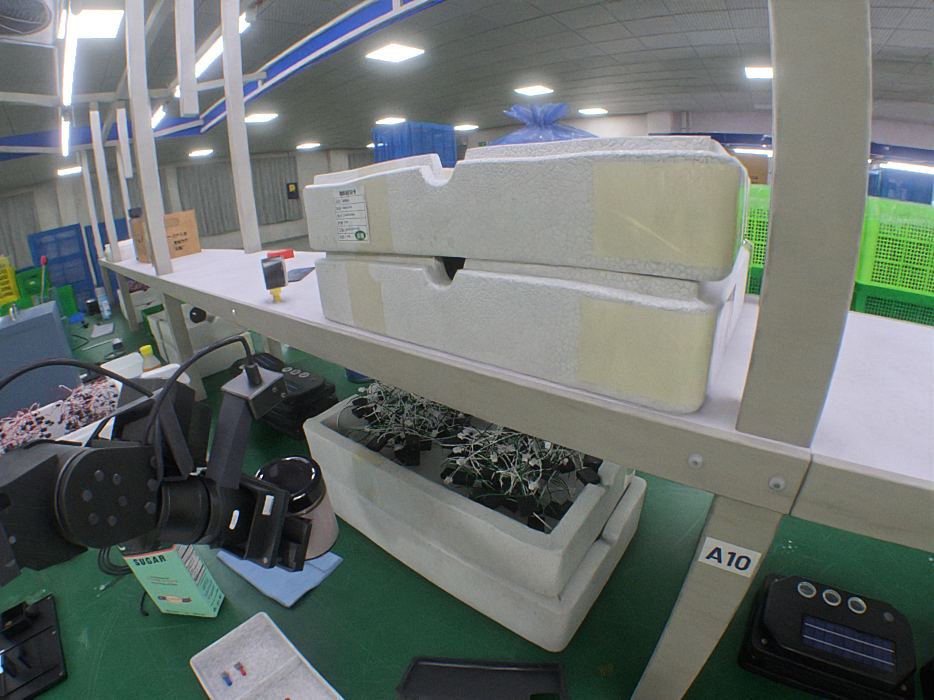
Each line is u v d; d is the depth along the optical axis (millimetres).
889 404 183
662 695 272
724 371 246
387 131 3433
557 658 385
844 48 104
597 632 410
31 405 711
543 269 240
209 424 294
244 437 316
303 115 7740
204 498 270
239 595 462
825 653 272
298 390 770
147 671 333
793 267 147
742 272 287
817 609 320
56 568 443
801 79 119
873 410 181
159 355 1365
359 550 551
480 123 11330
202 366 1141
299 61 1740
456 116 9951
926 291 1331
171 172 9964
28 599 377
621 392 220
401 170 273
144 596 433
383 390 611
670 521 561
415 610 456
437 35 4214
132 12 634
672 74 5679
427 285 289
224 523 283
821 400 153
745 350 274
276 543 307
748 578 198
